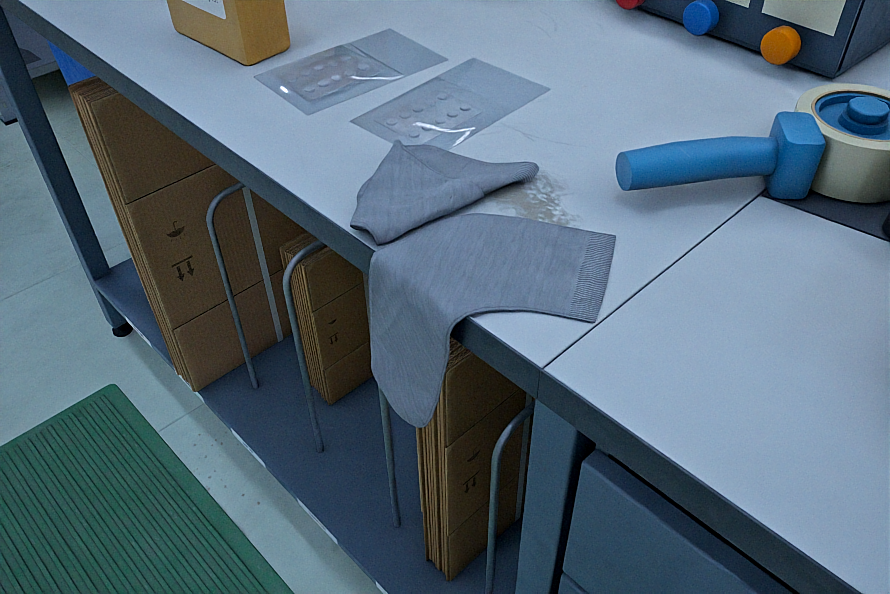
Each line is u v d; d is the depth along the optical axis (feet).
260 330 4.561
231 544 4.329
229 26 2.503
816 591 1.288
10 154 7.358
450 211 1.929
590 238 1.866
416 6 2.916
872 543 1.282
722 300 1.715
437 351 1.791
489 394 2.897
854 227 1.891
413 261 1.804
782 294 1.727
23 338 5.557
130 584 4.156
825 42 2.379
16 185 6.977
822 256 1.821
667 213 1.952
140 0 2.991
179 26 2.730
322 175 2.096
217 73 2.539
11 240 6.391
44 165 4.536
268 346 4.680
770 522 1.313
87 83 3.315
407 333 1.876
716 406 1.497
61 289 5.939
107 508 4.496
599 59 2.578
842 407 1.492
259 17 2.509
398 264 1.805
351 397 4.399
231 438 4.885
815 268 1.790
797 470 1.388
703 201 1.987
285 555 4.294
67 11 2.923
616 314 1.687
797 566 1.292
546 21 2.804
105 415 5.002
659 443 1.435
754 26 2.528
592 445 1.847
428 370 1.879
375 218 1.849
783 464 1.398
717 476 1.381
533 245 1.849
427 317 1.758
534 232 1.884
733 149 1.918
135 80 2.510
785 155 1.894
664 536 1.615
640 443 1.445
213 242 3.714
